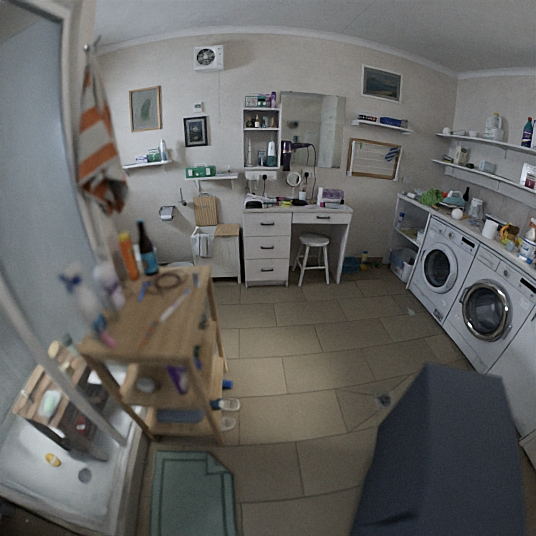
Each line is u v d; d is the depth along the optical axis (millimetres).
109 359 624
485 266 1312
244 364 1515
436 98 1791
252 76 1656
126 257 862
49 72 452
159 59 1461
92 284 929
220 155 1996
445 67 1557
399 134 2001
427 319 1885
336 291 2265
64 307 978
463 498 296
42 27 335
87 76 526
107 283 695
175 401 790
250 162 1917
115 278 735
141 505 688
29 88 454
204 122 1810
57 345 860
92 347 603
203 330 1137
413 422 602
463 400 539
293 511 748
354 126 1950
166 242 2376
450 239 1657
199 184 2112
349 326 1843
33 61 401
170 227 2297
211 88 1674
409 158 2137
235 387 1356
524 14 364
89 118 589
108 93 1528
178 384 769
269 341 1704
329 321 1897
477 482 318
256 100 1627
